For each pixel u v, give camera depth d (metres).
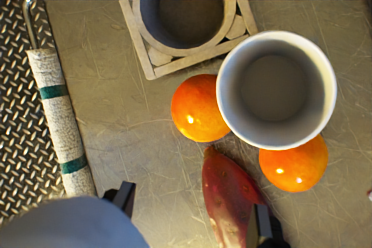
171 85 0.519
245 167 0.514
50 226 0.078
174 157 0.524
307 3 0.495
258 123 0.472
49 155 1.516
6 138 1.532
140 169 0.530
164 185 0.527
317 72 0.432
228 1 0.462
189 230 0.527
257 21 0.503
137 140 0.528
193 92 0.458
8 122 1.528
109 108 0.530
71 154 0.574
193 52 0.468
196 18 0.508
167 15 0.512
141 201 0.532
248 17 0.458
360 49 0.491
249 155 0.513
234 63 0.429
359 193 0.500
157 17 0.510
